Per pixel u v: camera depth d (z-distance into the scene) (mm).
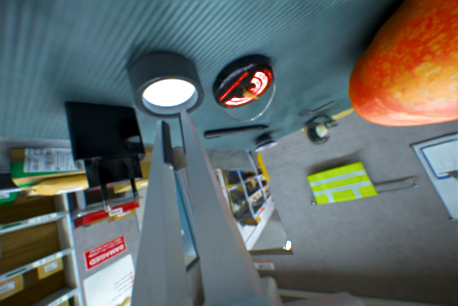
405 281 1431
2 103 87
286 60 131
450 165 1251
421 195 1362
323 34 115
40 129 116
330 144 1703
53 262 1093
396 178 1440
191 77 92
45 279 1181
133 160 117
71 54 74
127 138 114
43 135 124
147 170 634
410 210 1400
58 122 115
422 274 1373
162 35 79
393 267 1470
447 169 1260
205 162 68
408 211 1406
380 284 1523
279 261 2042
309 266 1854
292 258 1954
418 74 90
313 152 1793
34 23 59
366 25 121
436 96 93
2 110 91
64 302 1075
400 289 1450
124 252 1674
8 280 923
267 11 84
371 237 1547
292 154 1915
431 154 1304
